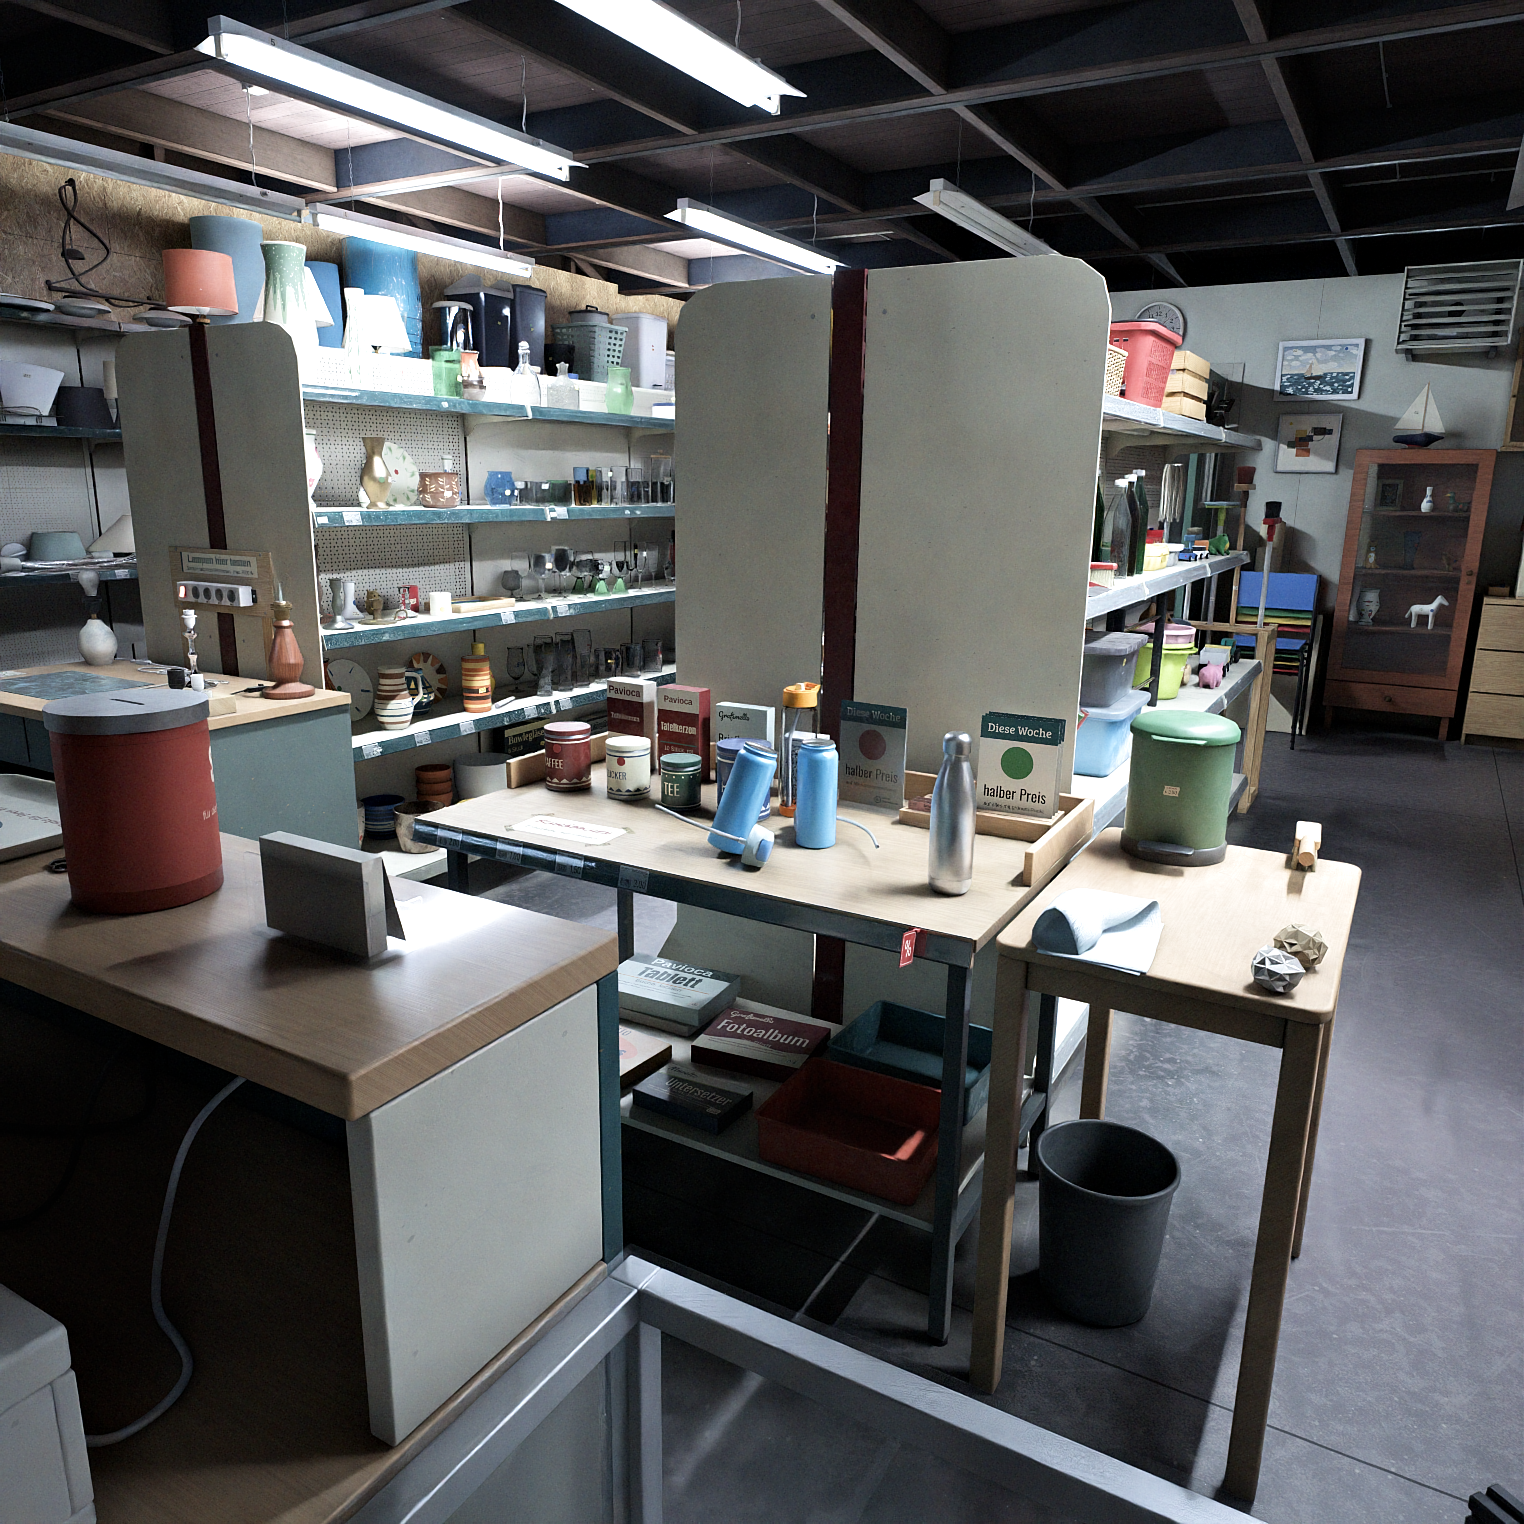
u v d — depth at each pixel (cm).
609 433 488.6
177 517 349.4
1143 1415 175.8
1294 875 191.8
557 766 238.9
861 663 242.8
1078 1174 209.0
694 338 247.4
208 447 335.5
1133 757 199.7
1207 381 638.5
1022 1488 58.2
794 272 853.3
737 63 336.4
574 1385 64.7
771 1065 229.5
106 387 545.5
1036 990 162.7
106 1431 57.5
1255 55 399.5
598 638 500.6
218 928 67.2
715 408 248.2
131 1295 67.1
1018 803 215.1
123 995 59.0
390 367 383.9
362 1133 52.7
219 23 319.4
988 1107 169.2
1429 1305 200.5
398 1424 56.6
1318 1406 178.1
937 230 735.5
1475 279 633.7
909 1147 207.0
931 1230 186.6
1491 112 496.4
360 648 388.6
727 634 258.2
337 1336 64.1
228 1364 62.0
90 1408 58.9
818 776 201.6
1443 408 652.9
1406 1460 168.4
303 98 462.4
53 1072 91.8
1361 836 472.1
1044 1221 197.3
